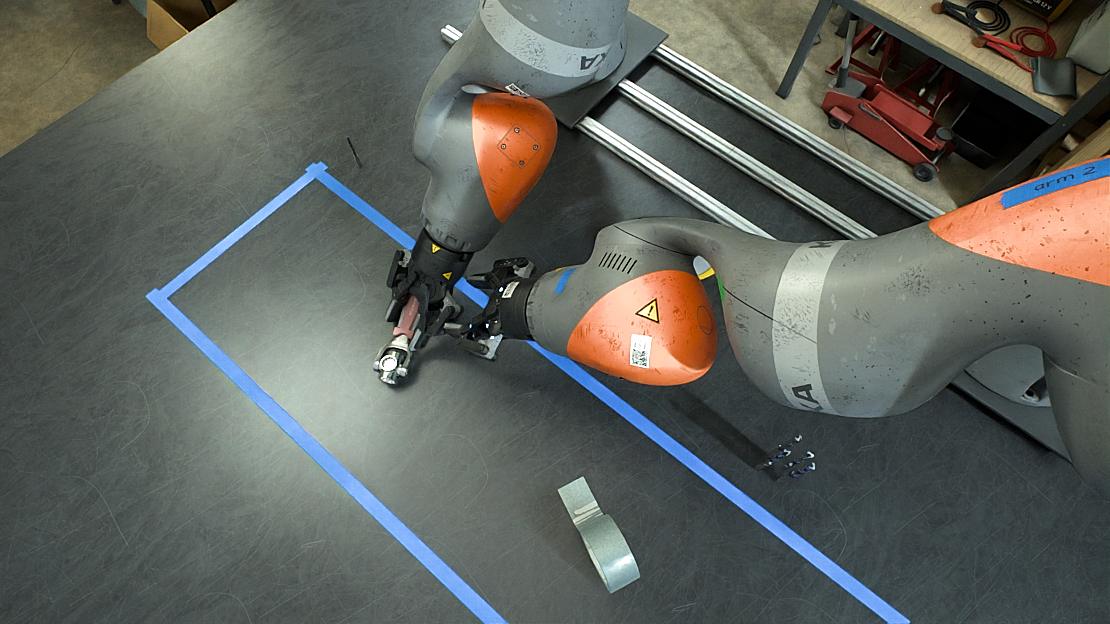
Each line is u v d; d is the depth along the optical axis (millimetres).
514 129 693
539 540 793
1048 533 807
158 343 895
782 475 832
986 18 1766
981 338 371
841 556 791
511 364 891
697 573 780
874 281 406
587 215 997
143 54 2264
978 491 828
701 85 1111
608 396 873
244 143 1045
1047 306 338
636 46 1117
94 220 978
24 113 2143
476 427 852
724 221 987
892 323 394
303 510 803
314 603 759
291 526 795
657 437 851
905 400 425
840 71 2091
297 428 847
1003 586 780
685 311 558
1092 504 824
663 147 1057
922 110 2218
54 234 966
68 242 961
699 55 2309
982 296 358
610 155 1048
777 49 2329
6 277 934
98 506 801
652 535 798
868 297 406
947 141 2081
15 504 800
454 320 832
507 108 697
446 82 656
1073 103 1639
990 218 362
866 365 413
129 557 776
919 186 2080
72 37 2293
